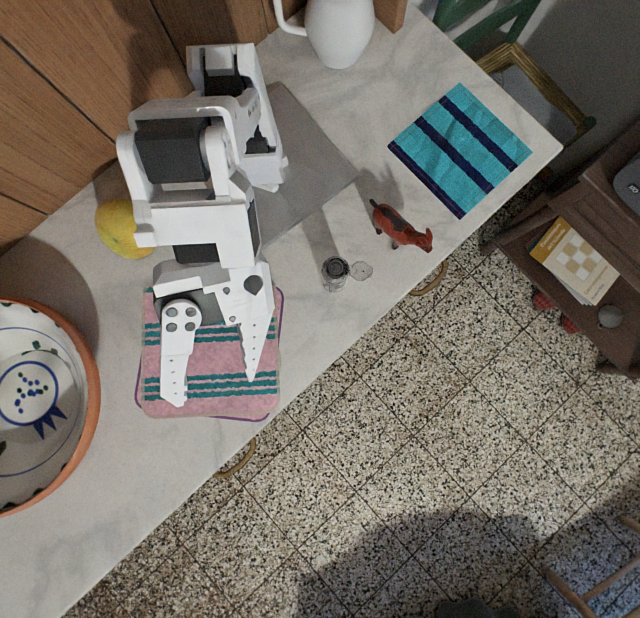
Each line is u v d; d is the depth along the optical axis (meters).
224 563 1.360
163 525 1.376
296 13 0.574
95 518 0.490
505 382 1.432
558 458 1.399
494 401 1.424
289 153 0.534
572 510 1.378
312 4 0.475
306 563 1.360
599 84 1.095
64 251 0.532
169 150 0.171
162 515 0.490
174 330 0.205
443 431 1.412
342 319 0.519
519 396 1.426
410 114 0.554
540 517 1.376
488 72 1.095
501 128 0.550
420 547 1.366
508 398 1.425
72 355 0.459
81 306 0.522
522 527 1.372
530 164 0.545
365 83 0.560
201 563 1.360
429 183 0.541
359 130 0.552
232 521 1.377
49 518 0.490
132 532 0.488
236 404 0.502
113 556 0.484
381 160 0.546
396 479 1.392
